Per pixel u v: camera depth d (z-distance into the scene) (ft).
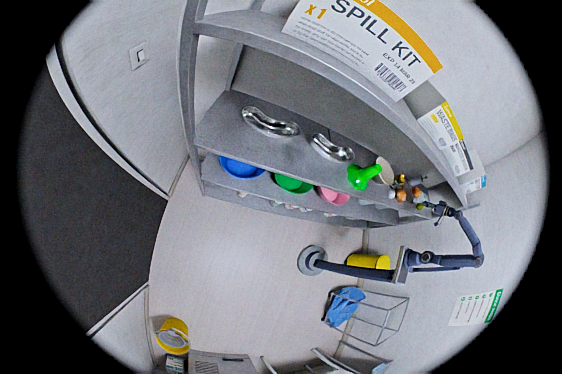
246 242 4.137
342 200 3.454
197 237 3.639
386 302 3.215
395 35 0.478
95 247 0.806
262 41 0.541
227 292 3.239
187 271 3.092
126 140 1.335
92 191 0.856
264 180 3.120
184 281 2.912
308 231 5.056
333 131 2.562
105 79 0.590
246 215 4.479
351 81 0.673
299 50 0.571
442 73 1.000
